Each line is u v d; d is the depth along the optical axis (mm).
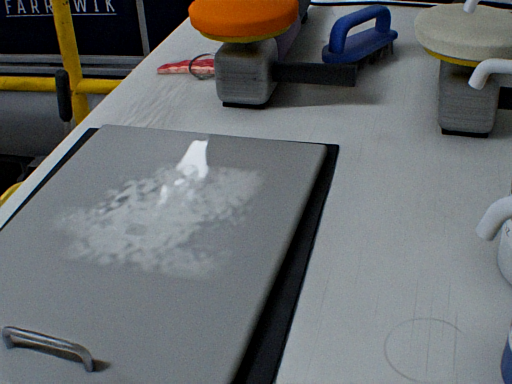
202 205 666
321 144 788
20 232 642
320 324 543
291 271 596
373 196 697
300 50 1057
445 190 698
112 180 716
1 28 3430
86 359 475
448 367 491
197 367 484
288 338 531
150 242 618
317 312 555
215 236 621
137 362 490
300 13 1075
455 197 686
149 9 3148
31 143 3814
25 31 3402
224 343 504
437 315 541
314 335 532
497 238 622
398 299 561
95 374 481
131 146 778
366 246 626
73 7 3245
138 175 722
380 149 778
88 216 660
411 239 631
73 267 592
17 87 1817
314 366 504
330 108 876
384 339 523
